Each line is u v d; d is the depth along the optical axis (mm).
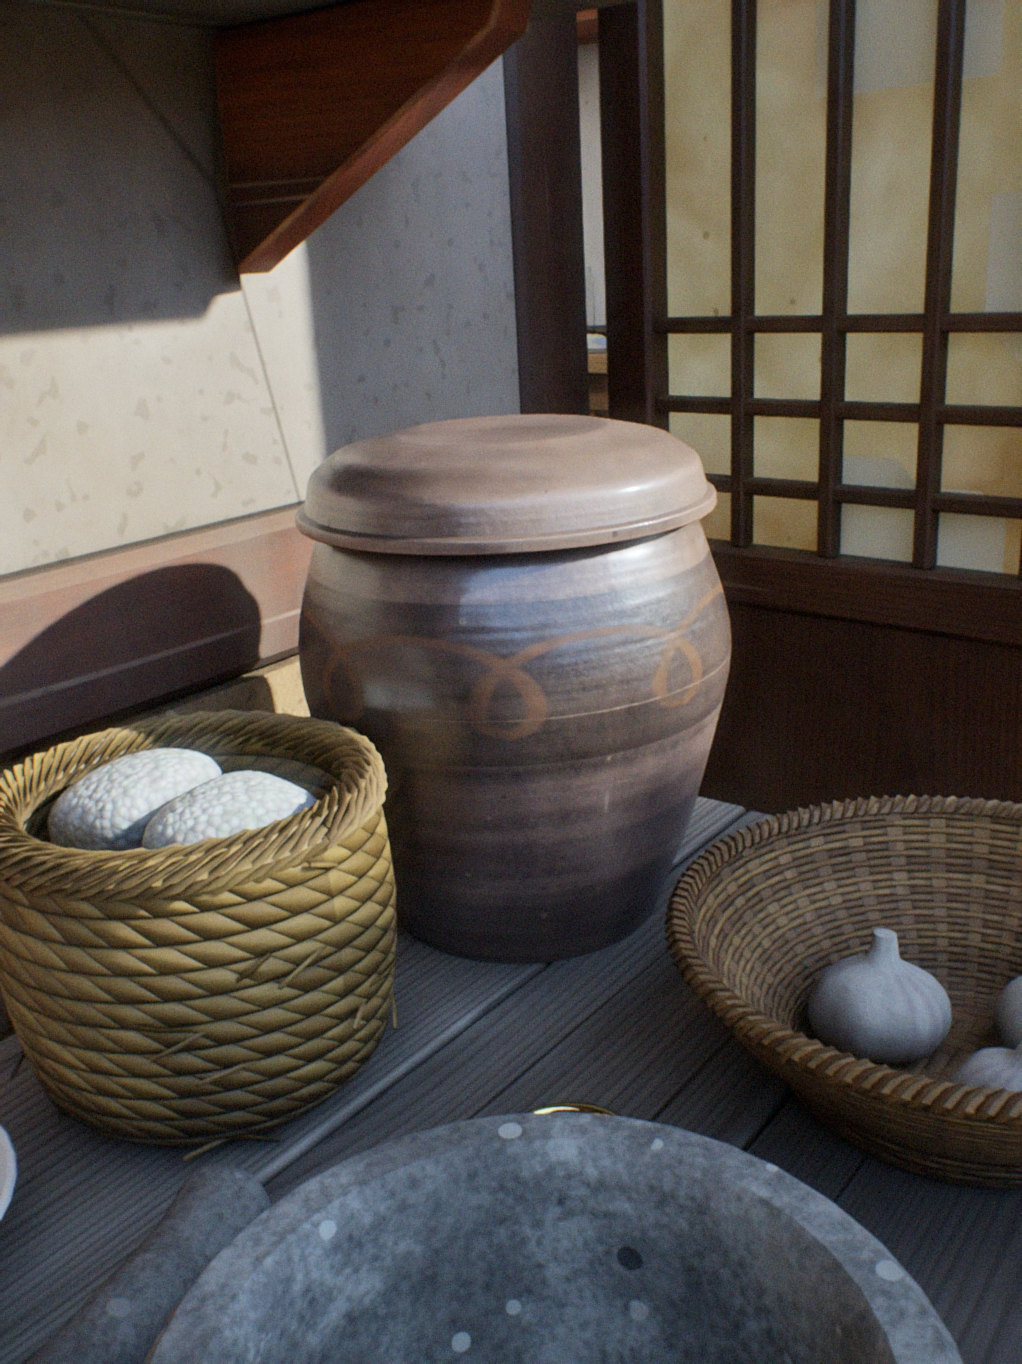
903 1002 516
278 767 594
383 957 530
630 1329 330
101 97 659
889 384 913
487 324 932
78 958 468
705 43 936
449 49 598
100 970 467
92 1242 470
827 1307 282
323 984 494
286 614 796
